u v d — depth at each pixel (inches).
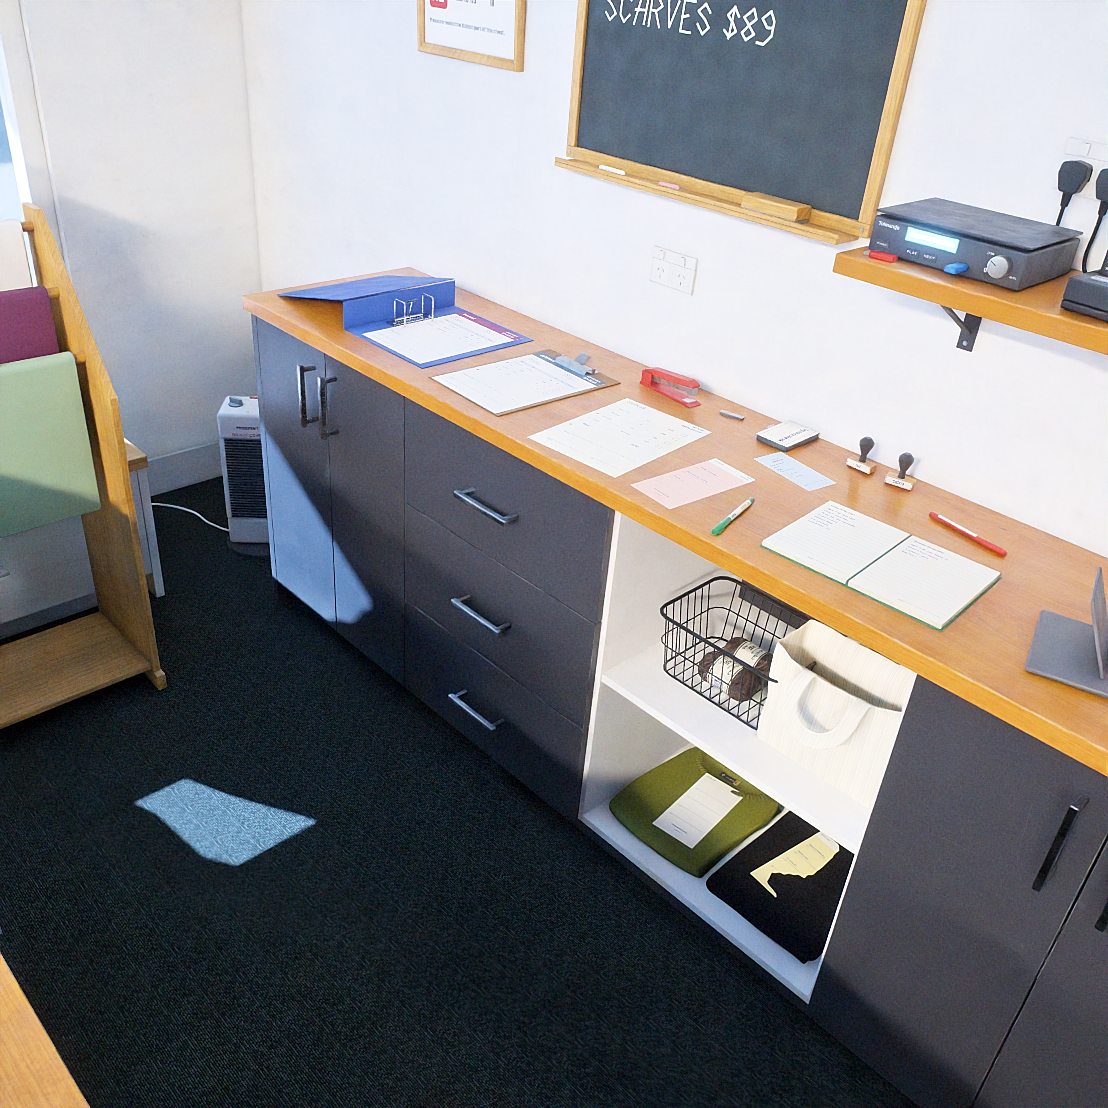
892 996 65.52
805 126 70.68
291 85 113.60
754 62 71.91
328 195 115.22
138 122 113.48
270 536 110.54
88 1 105.07
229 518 121.55
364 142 107.41
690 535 64.30
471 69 92.70
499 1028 72.94
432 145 99.83
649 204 83.04
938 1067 64.60
